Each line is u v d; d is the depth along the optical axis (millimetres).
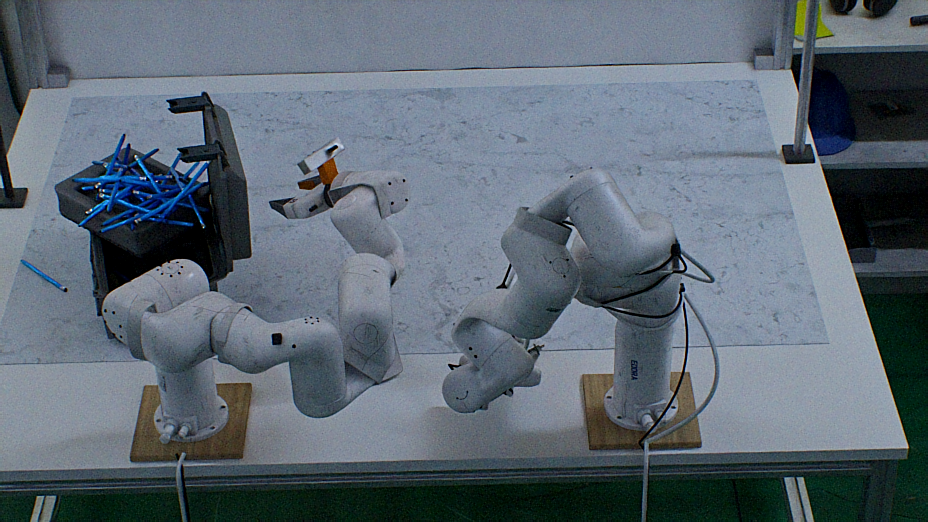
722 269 3464
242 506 4274
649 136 3854
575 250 2845
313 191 3218
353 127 3909
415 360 3266
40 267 3517
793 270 3457
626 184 3707
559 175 3740
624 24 4052
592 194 2669
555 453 3057
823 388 3179
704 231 3567
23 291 3455
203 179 3756
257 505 4275
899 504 4233
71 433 3125
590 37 4068
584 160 3784
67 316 3389
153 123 3940
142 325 2845
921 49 4432
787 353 3259
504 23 4042
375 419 3137
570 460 3056
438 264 3497
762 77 4048
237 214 3212
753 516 4211
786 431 3090
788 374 3212
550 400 3168
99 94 4050
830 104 4658
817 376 3206
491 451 3064
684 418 3101
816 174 3727
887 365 4643
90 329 3355
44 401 3196
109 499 4303
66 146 3872
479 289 3429
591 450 3061
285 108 3979
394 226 3604
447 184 3722
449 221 3614
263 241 3572
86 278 3485
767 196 3661
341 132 3894
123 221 3258
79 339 3332
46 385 3231
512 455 3055
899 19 4529
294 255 3531
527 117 3927
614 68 4094
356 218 3056
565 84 4042
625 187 3699
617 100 3976
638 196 3671
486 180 3731
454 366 3102
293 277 3473
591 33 4062
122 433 3122
